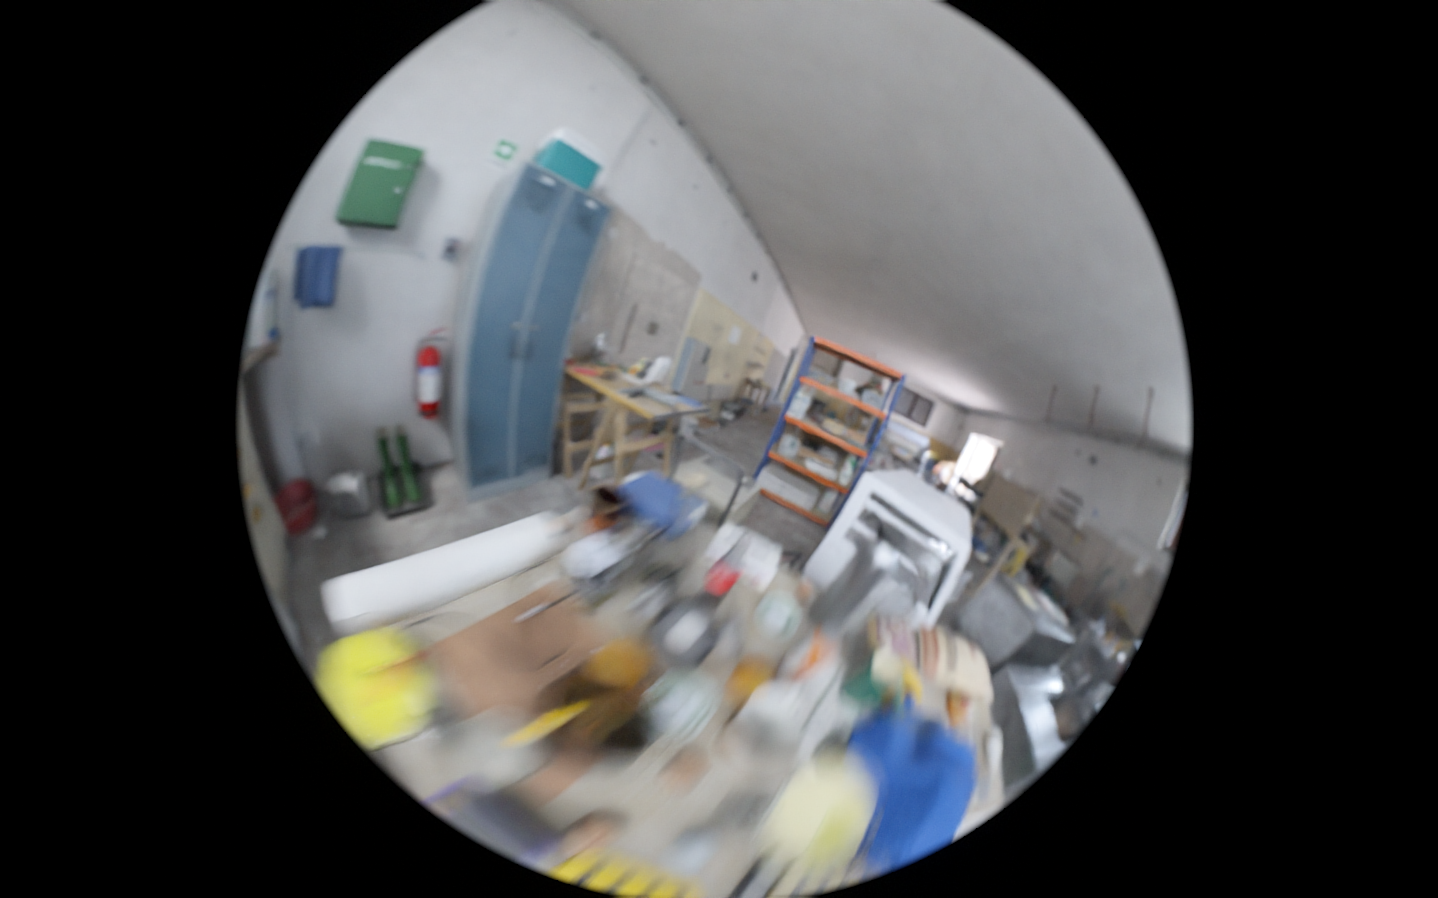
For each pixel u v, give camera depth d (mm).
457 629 175
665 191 1755
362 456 574
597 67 525
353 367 444
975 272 1614
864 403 1998
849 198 1783
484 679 139
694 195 2045
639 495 583
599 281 1766
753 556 536
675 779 108
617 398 1266
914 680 255
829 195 1881
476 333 813
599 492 523
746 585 504
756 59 550
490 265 724
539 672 194
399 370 728
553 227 879
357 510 422
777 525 2086
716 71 708
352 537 339
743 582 511
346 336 357
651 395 1376
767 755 122
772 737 173
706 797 95
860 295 4116
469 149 447
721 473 1362
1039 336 1497
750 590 493
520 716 124
